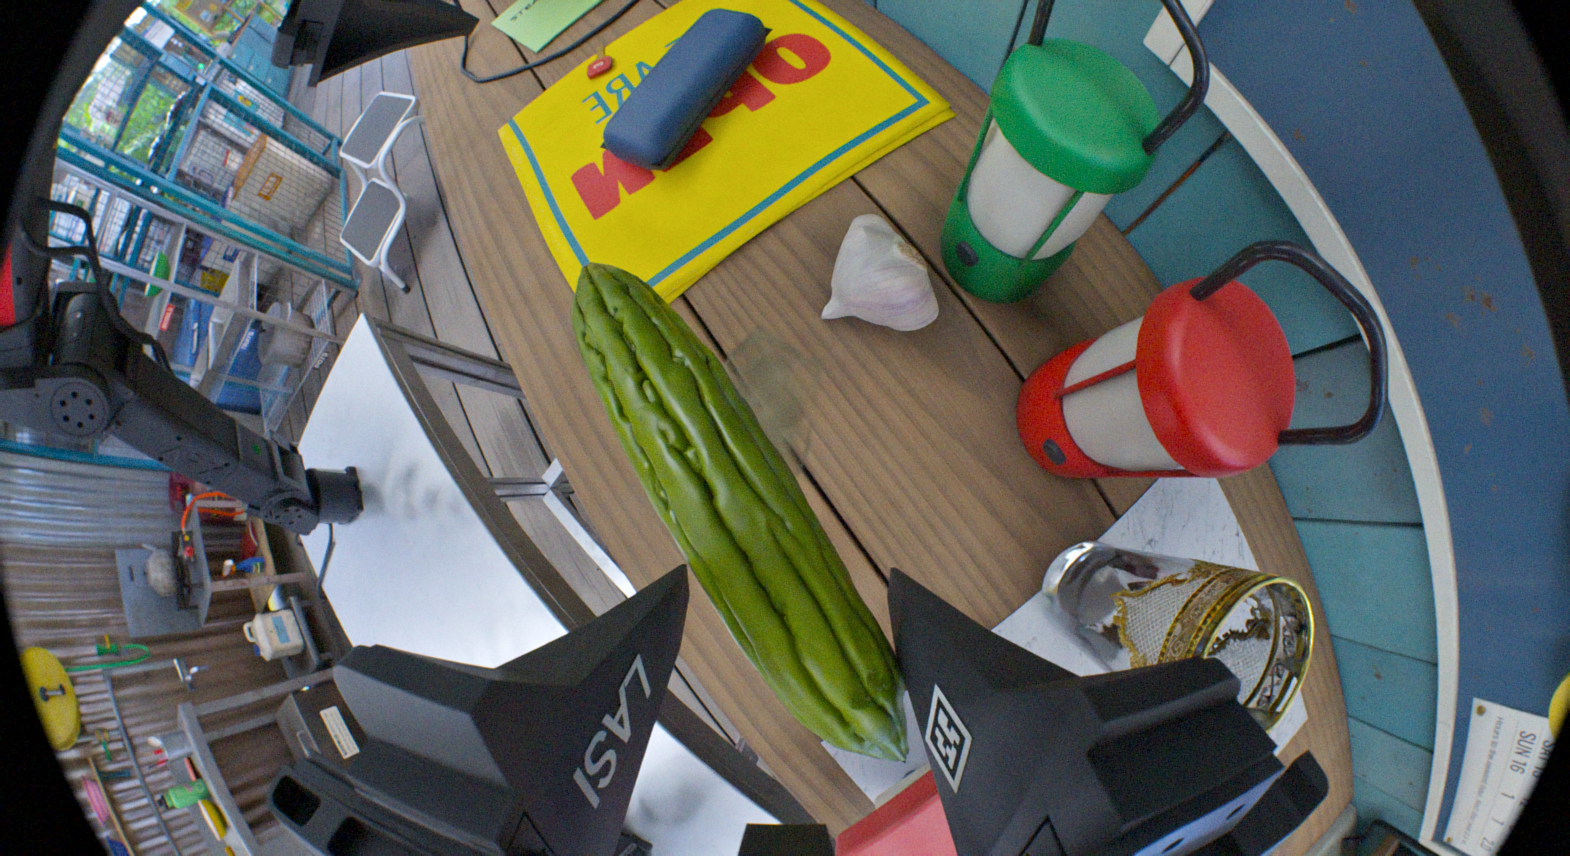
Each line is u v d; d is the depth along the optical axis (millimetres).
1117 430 161
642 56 326
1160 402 125
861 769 244
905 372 273
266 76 1726
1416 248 72
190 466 155
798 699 93
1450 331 66
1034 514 255
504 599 345
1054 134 132
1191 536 239
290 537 1321
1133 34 159
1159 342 124
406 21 118
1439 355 76
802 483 272
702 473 108
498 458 1224
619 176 309
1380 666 149
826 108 298
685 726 343
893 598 113
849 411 274
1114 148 127
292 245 1039
